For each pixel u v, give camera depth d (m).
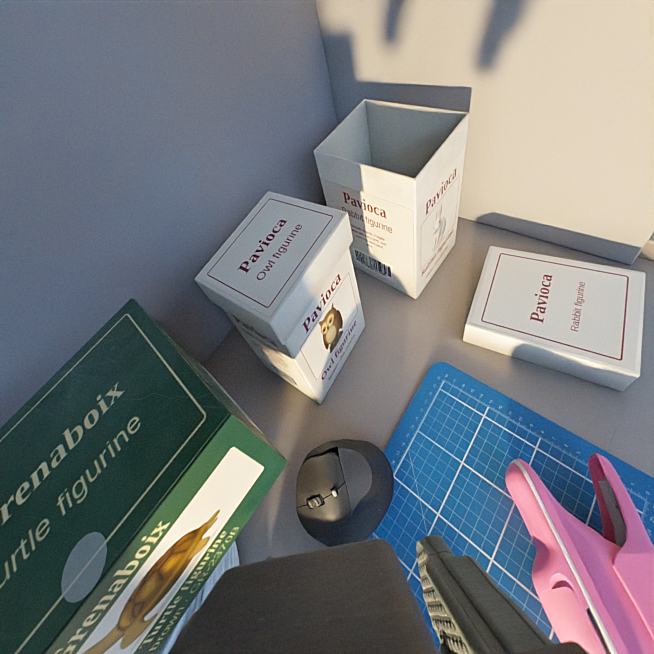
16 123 0.232
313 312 0.295
